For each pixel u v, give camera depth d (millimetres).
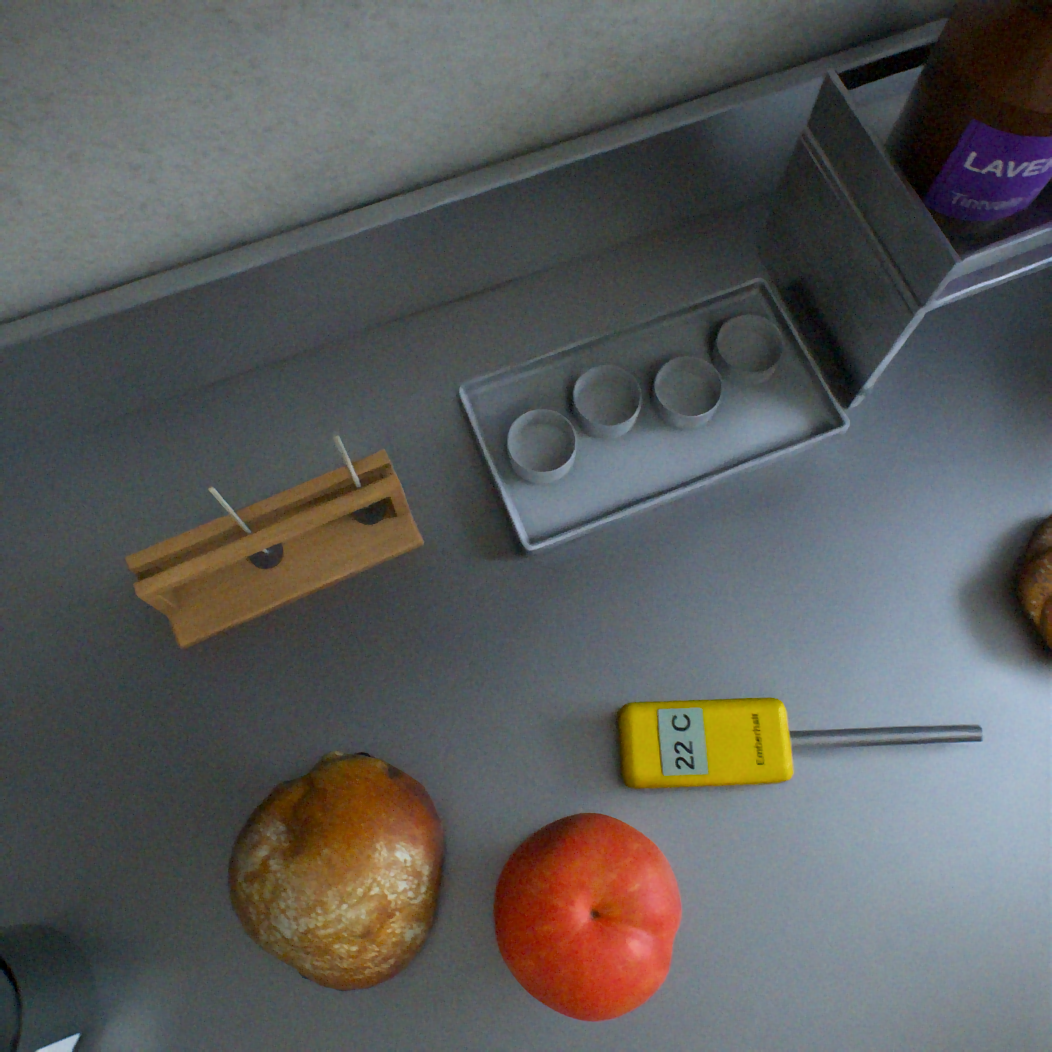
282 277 482
